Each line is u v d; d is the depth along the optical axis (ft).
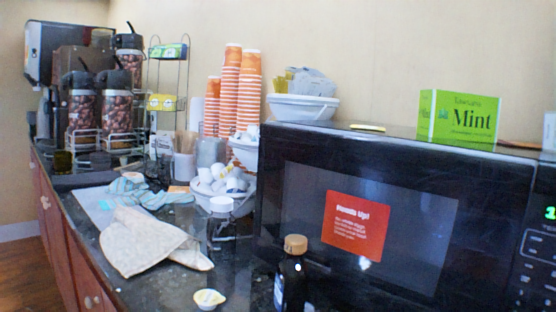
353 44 2.733
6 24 5.799
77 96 4.297
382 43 2.530
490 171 0.958
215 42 4.168
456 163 1.054
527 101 1.740
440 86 2.208
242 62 3.309
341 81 2.858
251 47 3.675
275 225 1.764
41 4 6.267
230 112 3.542
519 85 1.770
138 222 1.978
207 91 3.773
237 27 3.832
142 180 3.298
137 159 4.657
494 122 1.381
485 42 1.910
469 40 1.996
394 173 1.253
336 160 1.456
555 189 0.809
